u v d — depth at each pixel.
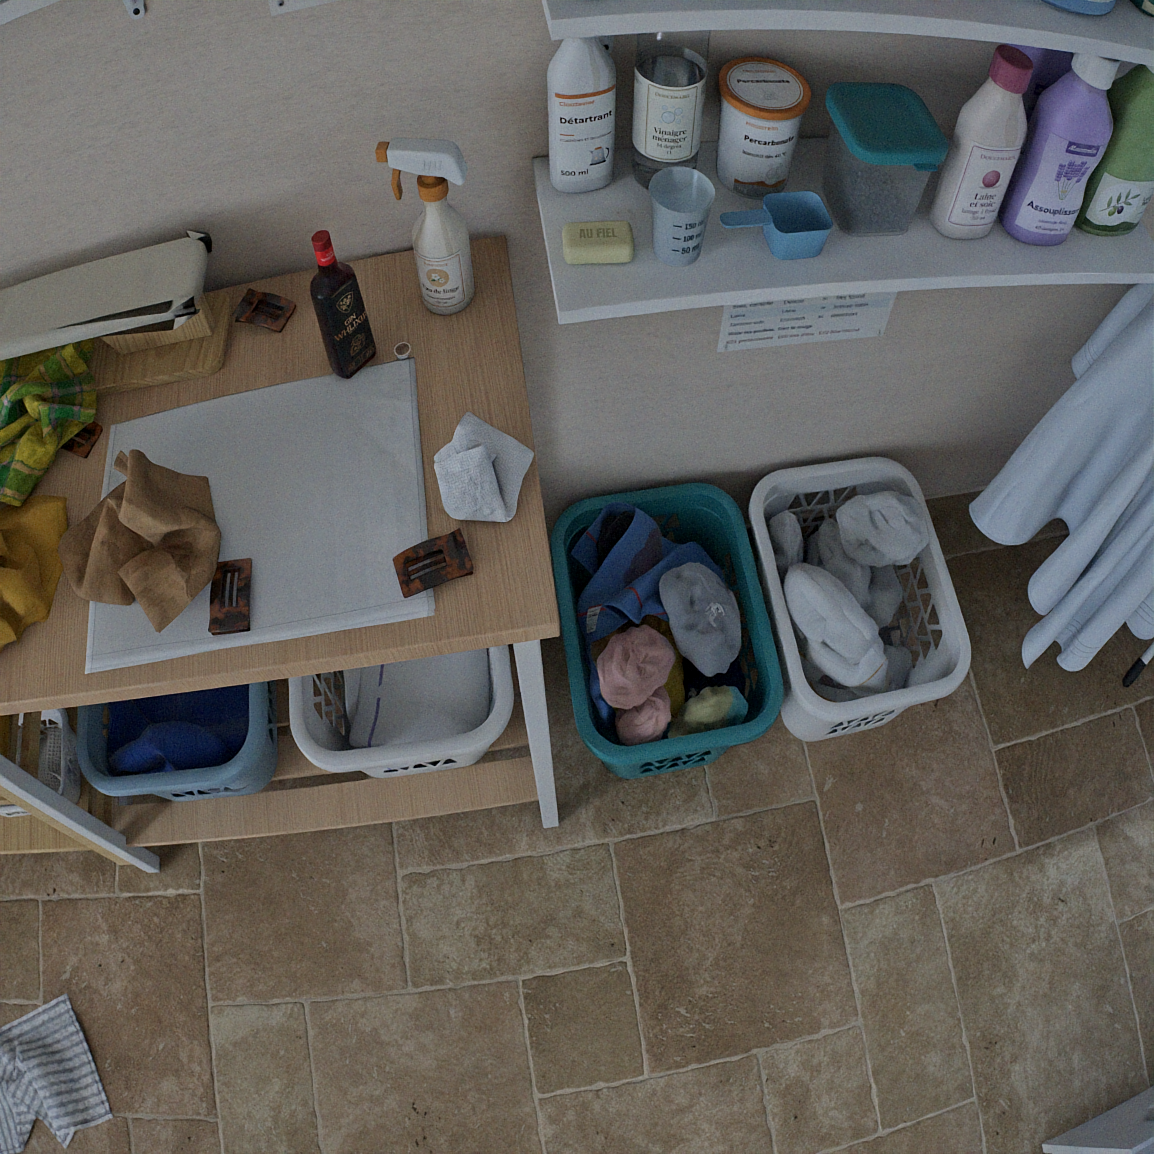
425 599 0.881
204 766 1.333
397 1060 1.452
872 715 1.609
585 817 1.664
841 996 1.503
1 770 1.072
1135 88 0.837
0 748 1.231
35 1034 1.410
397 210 1.061
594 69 0.866
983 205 0.935
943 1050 1.444
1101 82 0.783
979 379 1.559
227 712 1.439
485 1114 1.412
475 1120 1.407
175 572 0.853
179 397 0.999
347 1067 1.442
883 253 0.967
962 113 0.863
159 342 1.013
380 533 0.914
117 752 1.304
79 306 0.921
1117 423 1.279
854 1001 1.498
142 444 0.967
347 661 0.863
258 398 0.994
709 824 1.657
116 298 0.923
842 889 1.595
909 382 1.536
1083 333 1.482
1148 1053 1.397
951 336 1.443
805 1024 1.482
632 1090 1.435
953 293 1.351
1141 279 0.991
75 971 1.483
